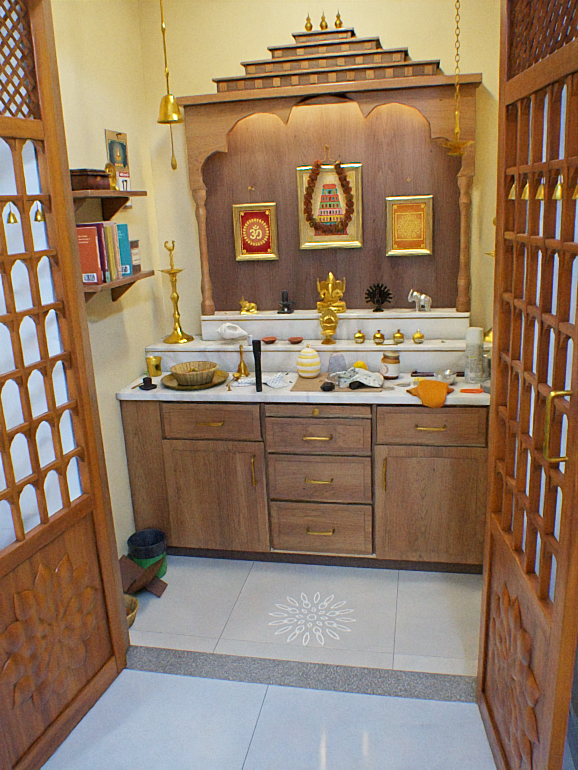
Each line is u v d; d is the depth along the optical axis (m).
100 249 2.139
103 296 2.459
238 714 1.903
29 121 1.588
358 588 2.505
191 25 2.693
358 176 2.690
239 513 2.604
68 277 1.762
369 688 1.981
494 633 1.656
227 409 2.498
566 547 1.129
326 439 2.408
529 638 1.380
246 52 2.680
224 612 2.396
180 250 2.964
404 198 2.677
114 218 2.541
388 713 1.878
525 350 1.362
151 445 2.621
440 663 2.072
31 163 1.716
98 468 1.931
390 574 2.588
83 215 2.303
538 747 1.329
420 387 2.324
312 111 2.679
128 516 2.684
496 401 1.599
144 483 2.675
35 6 1.581
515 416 1.500
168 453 2.599
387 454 2.420
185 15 2.687
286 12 2.609
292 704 1.932
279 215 2.820
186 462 2.590
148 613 2.409
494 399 1.607
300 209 2.772
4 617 1.592
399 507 2.463
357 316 2.747
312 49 2.536
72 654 1.841
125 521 2.656
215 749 1.779
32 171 1.721
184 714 1.911
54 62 1.731
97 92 2.387
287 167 2.759
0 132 1.499
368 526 2.514
